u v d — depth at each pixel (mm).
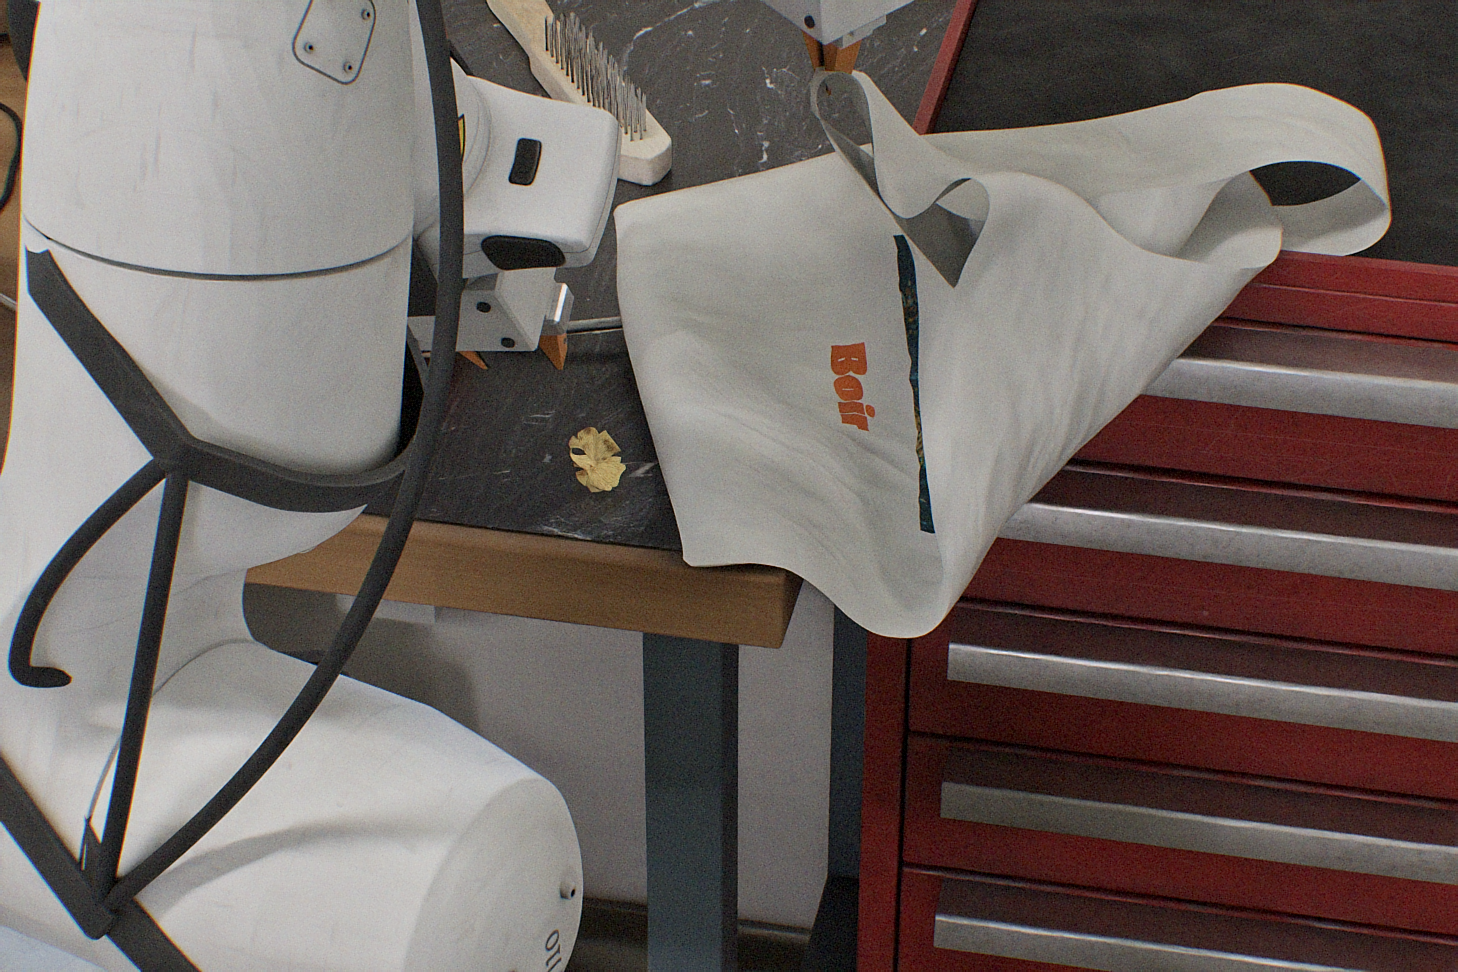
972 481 1418
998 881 1733
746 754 2340
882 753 1700
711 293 1518
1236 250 1488
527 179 1203
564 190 1202
